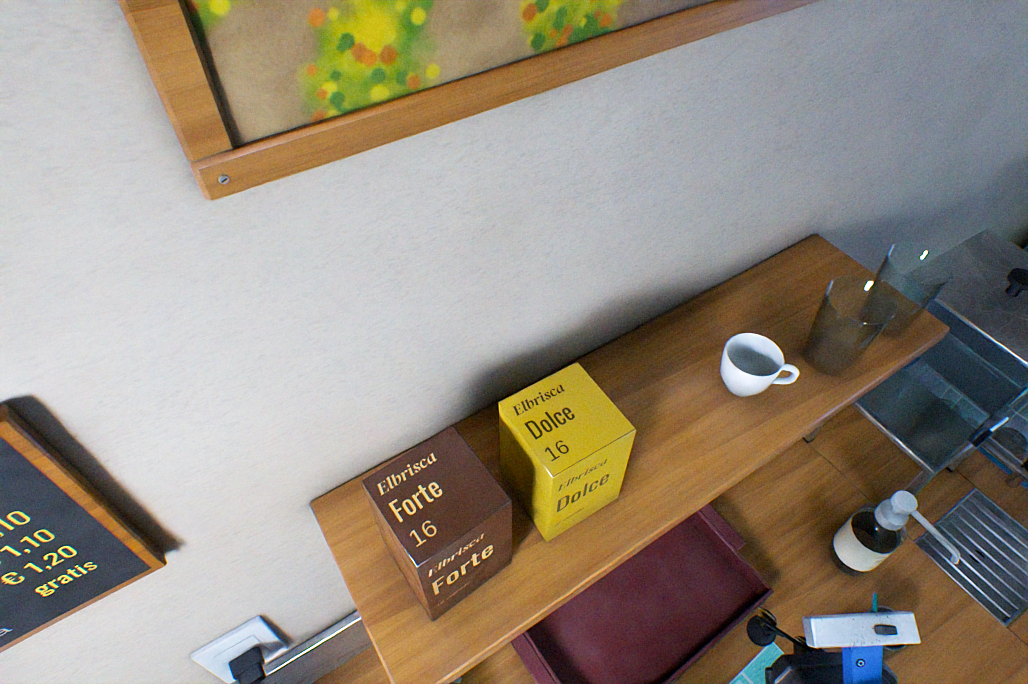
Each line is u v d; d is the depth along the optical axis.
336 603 0.805
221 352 0.443
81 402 0.405
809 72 0.624
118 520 0.471
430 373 0.596
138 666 0.644
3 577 0.442
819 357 0.741
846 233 0.959
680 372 0.725
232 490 0.546
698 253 0.739
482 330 0.598
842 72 0.658
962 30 0.746
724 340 0.757
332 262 0.445
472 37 0.384
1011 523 1.070
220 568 0.612
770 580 0.998
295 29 0.325
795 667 0.628
